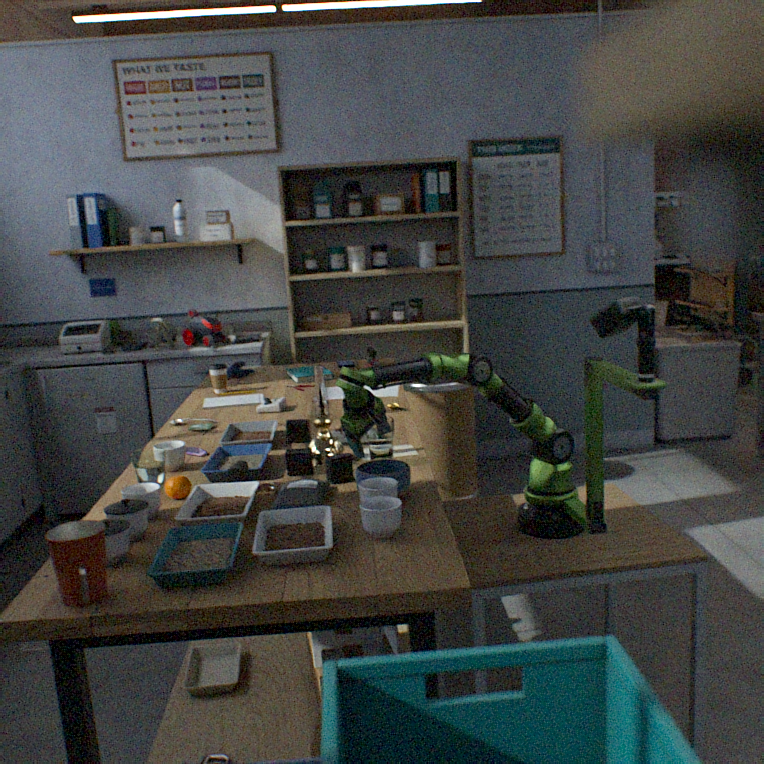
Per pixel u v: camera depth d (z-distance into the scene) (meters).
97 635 1.431
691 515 4.222
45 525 4.627
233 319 5.119
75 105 4.829
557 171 5.034
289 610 1.440
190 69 4.813
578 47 4.909
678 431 5.461
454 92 4.924
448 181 4.739
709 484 4.660
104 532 1.477
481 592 1.857
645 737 0.763
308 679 2.381
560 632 3.146
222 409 2.948
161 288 5.054
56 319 5.064
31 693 2.932
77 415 4.563
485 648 0.864
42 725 2.736
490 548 2.033
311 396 3.076
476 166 5.004
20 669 3.100
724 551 3.771
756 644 2.975
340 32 4.825
